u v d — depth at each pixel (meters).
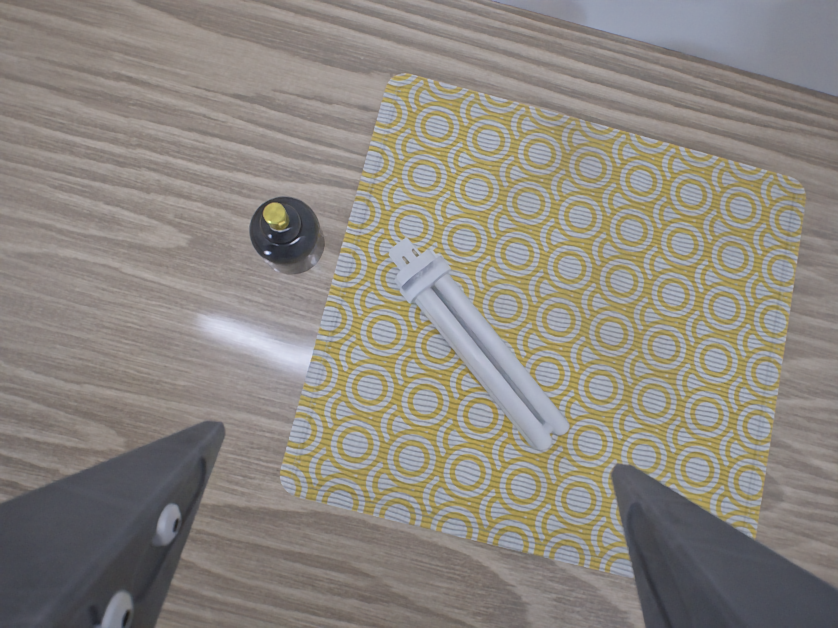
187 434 0.096
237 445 0.361
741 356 0.385
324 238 0.381
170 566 0.082
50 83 0.385
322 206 0.385
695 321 0.387
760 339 0.388
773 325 0.390
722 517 0.370
